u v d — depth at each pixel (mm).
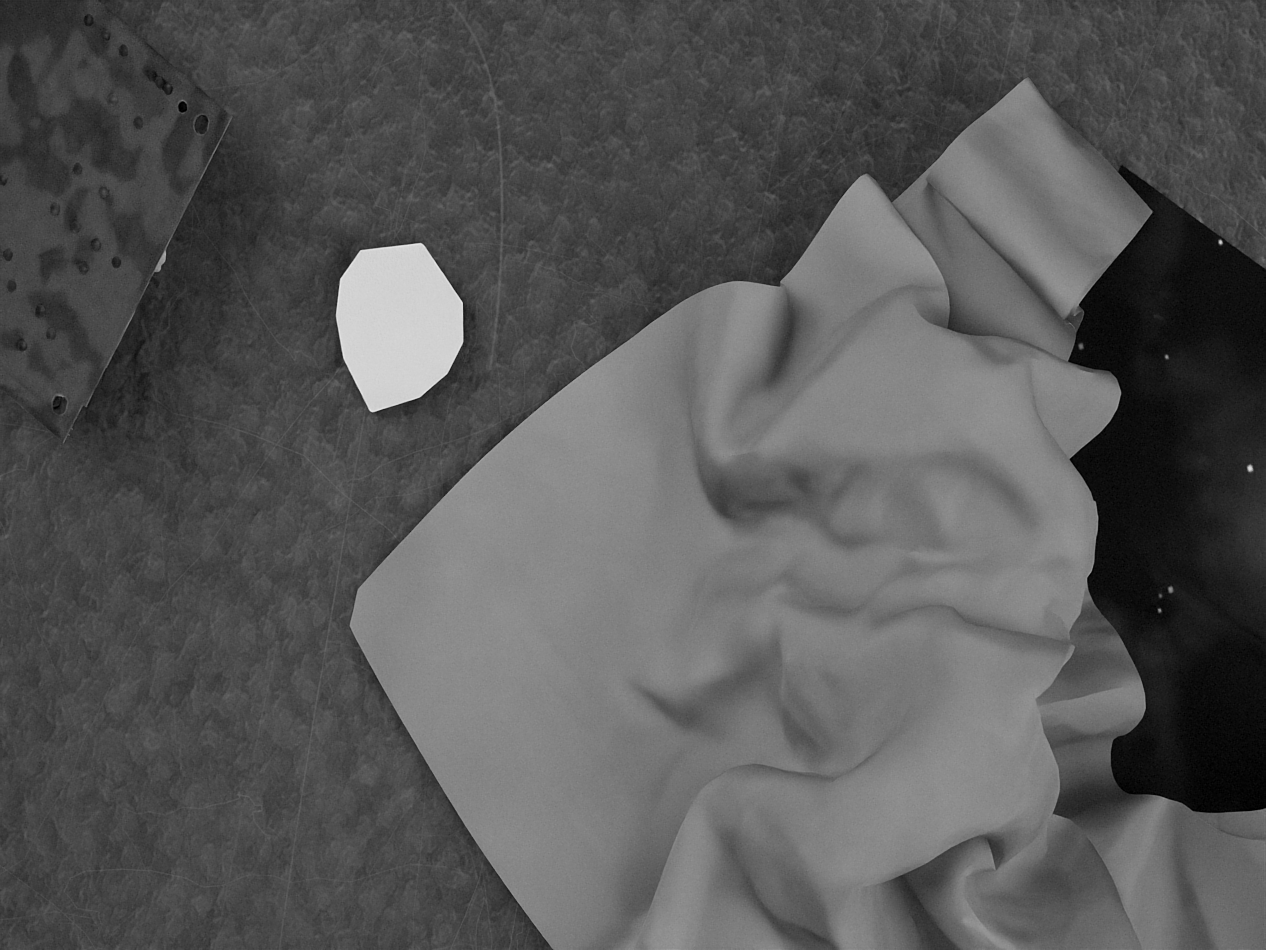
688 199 790
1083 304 787
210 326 787
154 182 757
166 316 787
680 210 790
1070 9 794
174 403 785
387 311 785
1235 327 787
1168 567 782
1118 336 787
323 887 776
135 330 787
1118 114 792
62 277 756
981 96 793
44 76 759
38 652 780
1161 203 790
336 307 788
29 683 780
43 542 782
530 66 793
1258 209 790
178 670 780
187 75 792
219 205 790
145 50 759
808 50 793
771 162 791
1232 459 784
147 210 757
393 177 790
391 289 785
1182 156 791
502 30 793
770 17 794
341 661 780
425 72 793
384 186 790
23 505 783
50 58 759
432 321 783
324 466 784
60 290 756
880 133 792
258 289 788
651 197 790
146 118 758
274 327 787
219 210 789
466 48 793
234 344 787
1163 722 779
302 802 777
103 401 785
